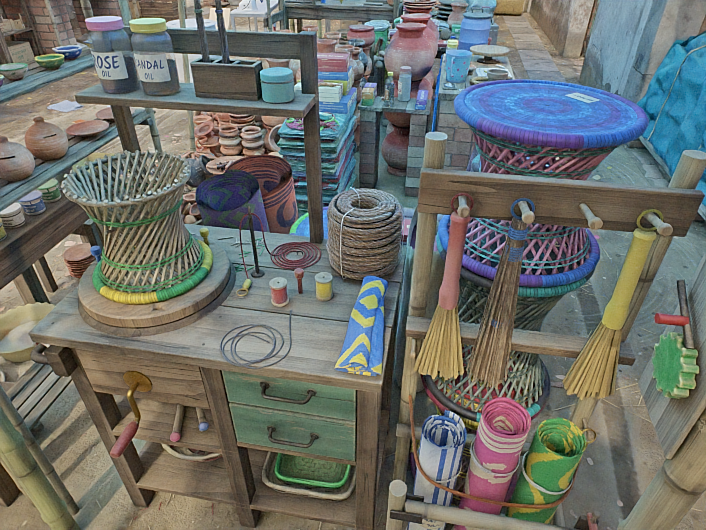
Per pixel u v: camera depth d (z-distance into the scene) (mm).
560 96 1020
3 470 1526
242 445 1255
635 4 4233
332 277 1253
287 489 1423
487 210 838
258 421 1182
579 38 6558
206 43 1066
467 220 816
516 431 1022
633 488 1631
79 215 1696
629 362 939
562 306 2396
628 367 2072
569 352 952
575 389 943
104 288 1098
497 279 865
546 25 8029
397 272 1273
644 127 876
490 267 1030
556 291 1018
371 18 5177
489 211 839
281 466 1522
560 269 1077
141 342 1057
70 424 1819
